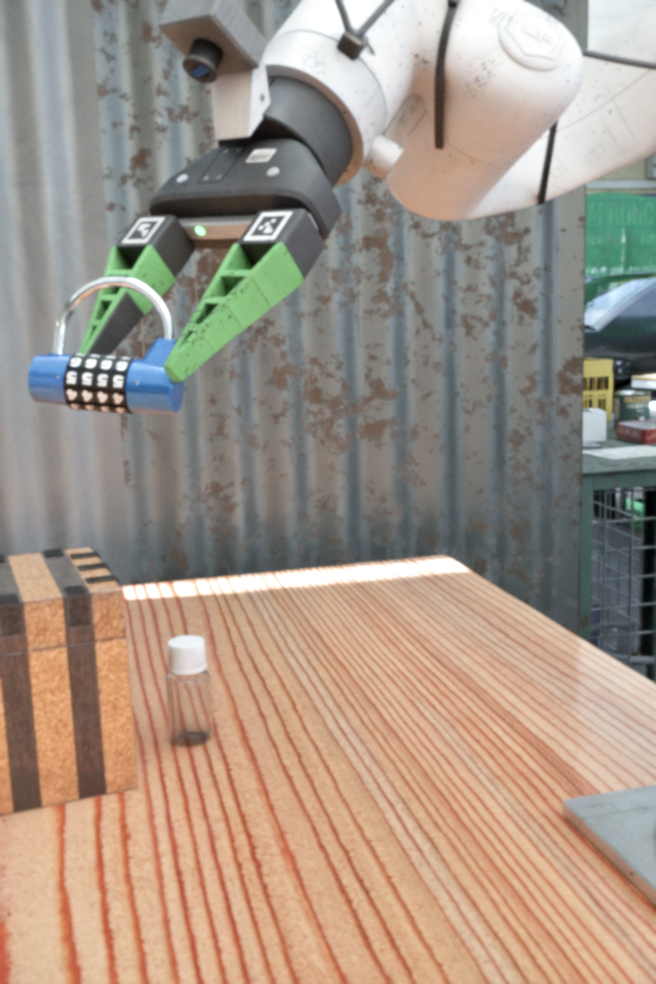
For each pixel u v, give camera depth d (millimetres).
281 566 1436
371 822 660
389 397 1423
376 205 1377
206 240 507
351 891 582
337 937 540
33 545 1358
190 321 433
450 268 1422
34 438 1340
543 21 523
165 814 679
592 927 541
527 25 517
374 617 1099
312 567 1457
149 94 1287
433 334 1424
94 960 527
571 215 1447
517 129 534
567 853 615
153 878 603
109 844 643
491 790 698
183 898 581
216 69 455
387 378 1418
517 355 1469
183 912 567
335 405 1409
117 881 601
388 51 507
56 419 1327
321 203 454
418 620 1083
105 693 697
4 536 1341
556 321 1478
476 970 509
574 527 1527
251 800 695
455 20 517
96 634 688
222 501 1404
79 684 689
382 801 687
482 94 521
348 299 1397
